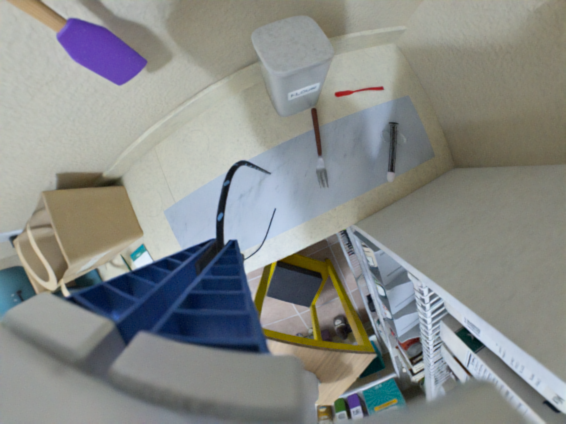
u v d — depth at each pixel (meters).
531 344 0.052
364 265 0.620
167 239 0.481
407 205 0.408
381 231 0.361
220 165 0.454
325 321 1.538
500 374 0.090
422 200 0.385
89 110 0.191
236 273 0.068
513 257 0.114
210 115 0.435
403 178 0.460
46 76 0.097
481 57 0.206
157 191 0.461
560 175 0.131
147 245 0.484
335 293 1.495
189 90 0.332
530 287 0.080
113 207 0.387
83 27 0.070
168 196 0.464
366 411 0.668
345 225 0.477
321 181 0.458
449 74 0.307
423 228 0.281
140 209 0.468
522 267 0.098
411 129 0.437
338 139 0.444
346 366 0.511
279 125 0.442
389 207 0.460
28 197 0.207
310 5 0.220
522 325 0.065
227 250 0.084
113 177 0.420
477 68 0.229
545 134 0.159
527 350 0.052
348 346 0.535
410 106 0.427
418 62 0.375
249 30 0.241
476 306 0.107
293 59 0.224
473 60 0.226
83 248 0.258
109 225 0.355
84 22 0.068
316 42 0.218
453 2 0.179
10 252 0.265
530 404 0.053
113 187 0.404
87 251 0.266
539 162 0.188
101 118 0.227
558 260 0.074
